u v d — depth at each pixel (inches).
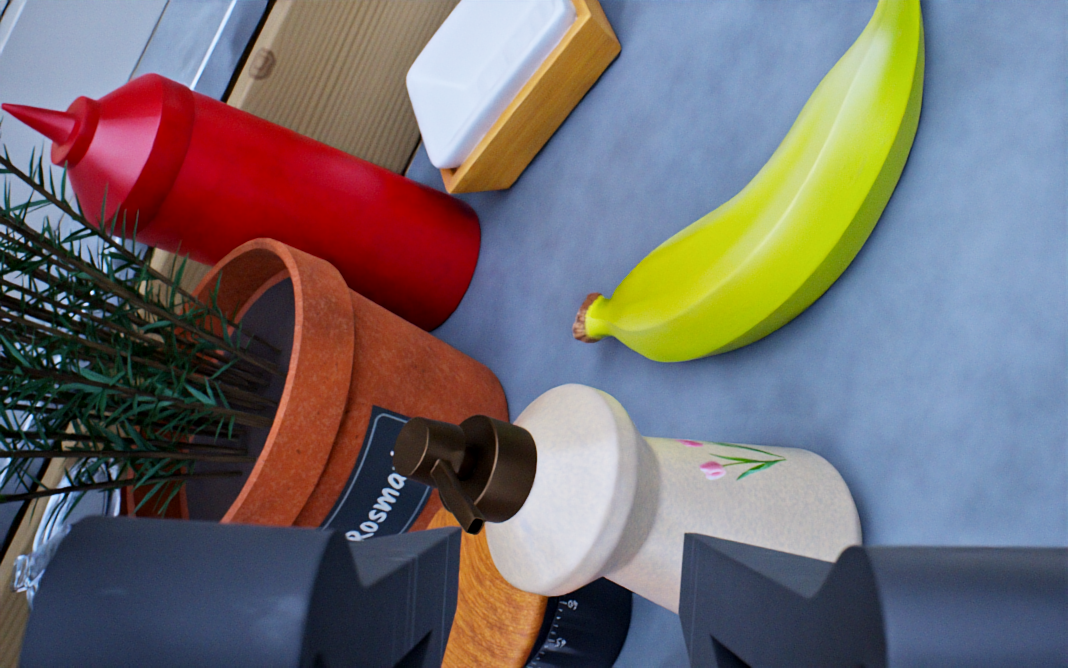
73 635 4.16
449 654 22.86
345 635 4.78
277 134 29.11
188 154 27.39
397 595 5.63
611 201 28.69
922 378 21.51
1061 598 4.60
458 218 31.44
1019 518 19.48
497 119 30.02
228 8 35.10
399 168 35.10
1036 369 20.12
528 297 29.57
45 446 24.80
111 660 4.15
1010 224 21.35
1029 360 20.26
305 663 4.28
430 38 34.67
